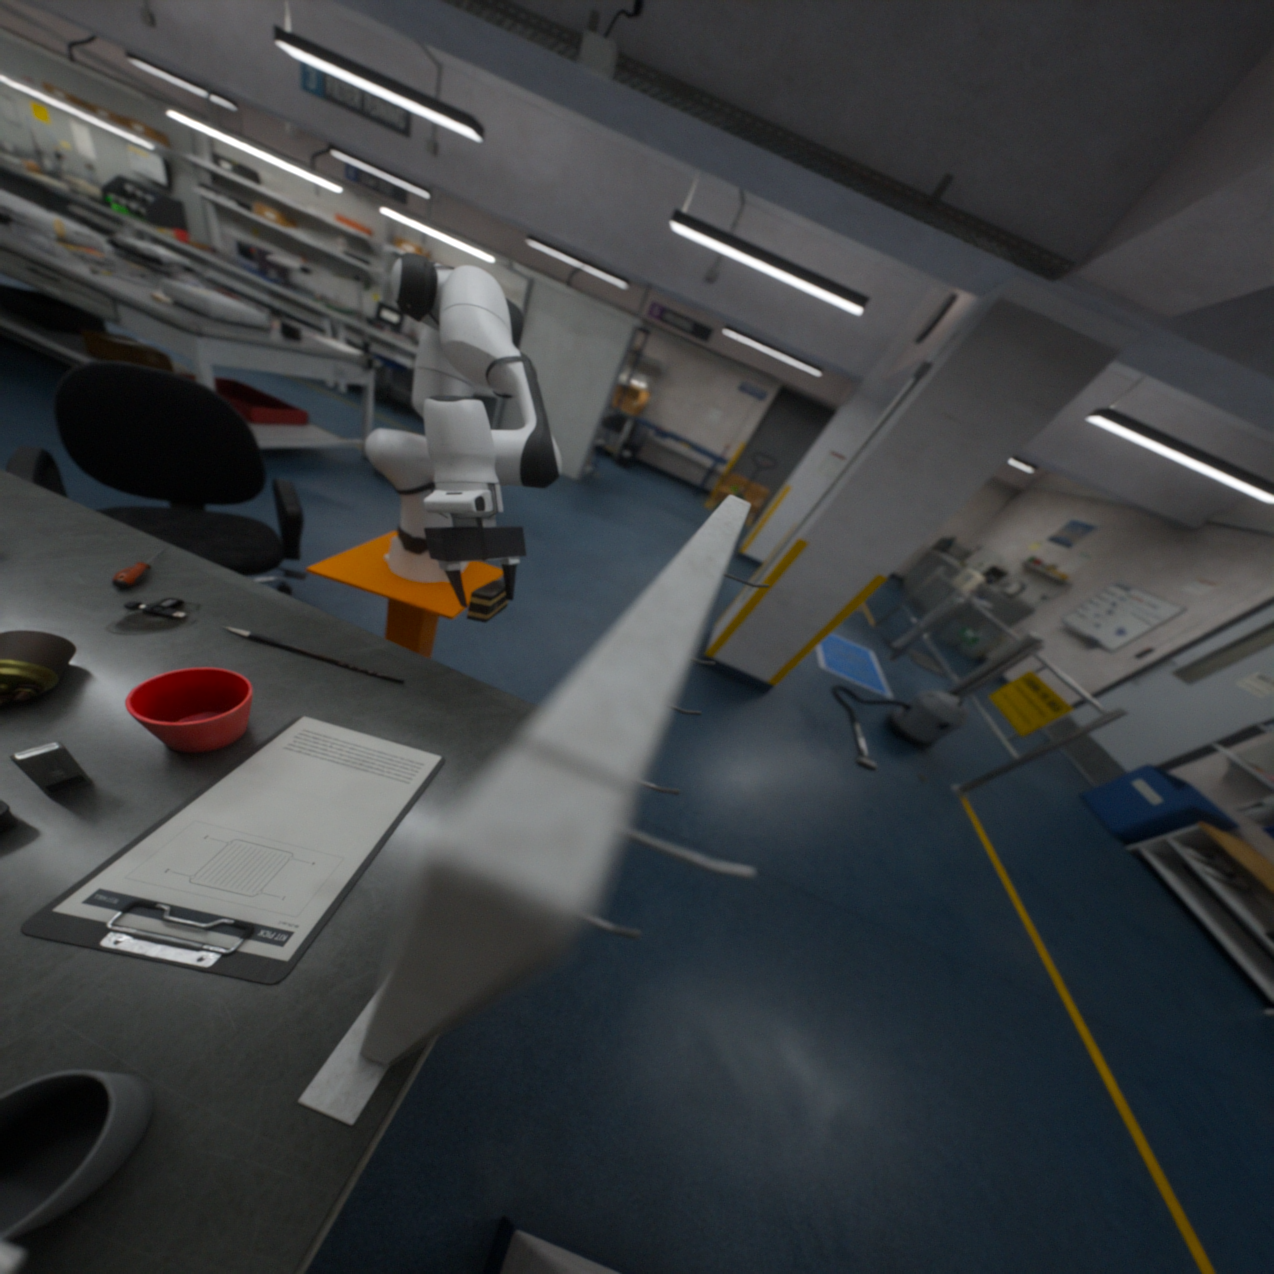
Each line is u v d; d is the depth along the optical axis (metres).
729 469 7.826
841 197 1.455
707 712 2.350
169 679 0.522
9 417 2.196
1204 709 3.161
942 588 6.209
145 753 0.518
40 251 2.117
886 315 3.679
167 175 4.459
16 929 0.372
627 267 3.925
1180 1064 1.621
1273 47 1.062
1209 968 2.150
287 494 1.429
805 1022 1.258
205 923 0.416
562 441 5.121
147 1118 0.317
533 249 6.570
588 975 1.154
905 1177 1.055
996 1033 1.449
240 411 2.771
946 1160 1.113
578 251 4.056
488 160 3.739
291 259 4.669
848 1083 1.172
